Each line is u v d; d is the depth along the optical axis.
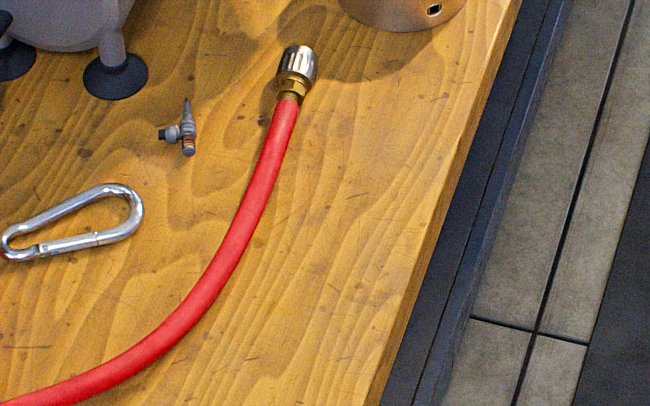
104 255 1.042
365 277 1.038
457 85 1.137
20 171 1.082
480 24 1.174
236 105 1.121
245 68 1.142
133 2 1.092
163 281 1.031
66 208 1.054
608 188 2.208
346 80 1.137
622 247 2.142
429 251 1.094
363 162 1.094
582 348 2.053
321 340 1.009
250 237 1.044
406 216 1.068
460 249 1.869
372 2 1.147
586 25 2.390
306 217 1.065
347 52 1.153
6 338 1.002
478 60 1.152
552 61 2.140
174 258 1.042
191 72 1.138
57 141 1.098
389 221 1.065
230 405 0.979
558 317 2.080
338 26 1.168
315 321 1.017
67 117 1.111
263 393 0.985
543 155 2.239
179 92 1.127
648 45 2.370
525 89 2.019
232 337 1.008
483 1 1.188
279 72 1.113
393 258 1.047
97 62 1.127
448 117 1.120
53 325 1.009
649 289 2.103
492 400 2.004
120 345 1.002
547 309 2.087
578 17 2.399
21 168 1.083
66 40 1.098
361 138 1.106
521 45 2.063
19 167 1.084
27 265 1.036
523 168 2.224
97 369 0.965
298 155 1.096
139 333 1.008
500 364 2.036
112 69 1.114
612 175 2.221
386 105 1.125
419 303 1.823
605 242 2.153
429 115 1.120
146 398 0.980
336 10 1.178
